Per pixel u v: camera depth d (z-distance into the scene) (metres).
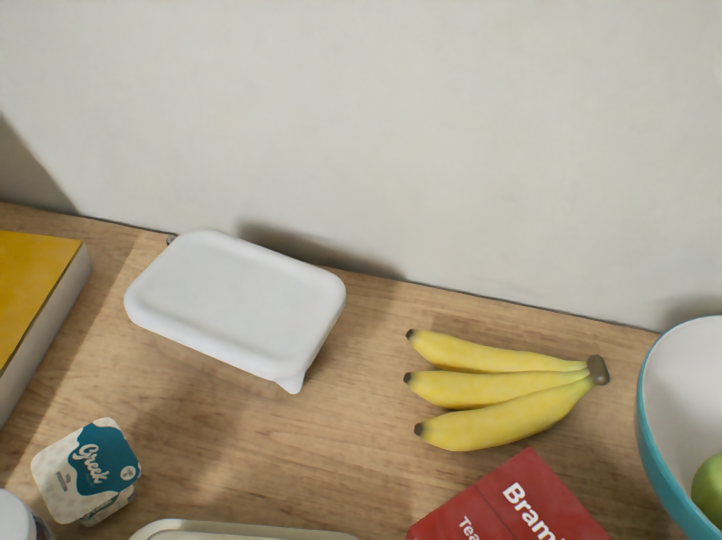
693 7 0.434
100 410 0.520
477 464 0.518
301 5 0.485
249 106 0.560
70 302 0.592
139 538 0.435
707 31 0.443
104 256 0.650
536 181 0.559
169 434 0.510
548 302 0.663
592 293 0.642
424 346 0.560
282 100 0.549
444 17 0.471
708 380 0.563
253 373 0.490
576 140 0.523
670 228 0.567
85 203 0.690
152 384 0.543
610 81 0.482
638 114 0.496
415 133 0.547
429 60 0.497
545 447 0.536
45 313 0.547
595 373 0.522
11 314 0.532
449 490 0.499
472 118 0.526
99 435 0.447
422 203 0.601
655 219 0.563
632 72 0.473
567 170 0.545
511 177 0.561
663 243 0.580
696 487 0.473
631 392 0.588
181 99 0.569
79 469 0.429
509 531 0.413
